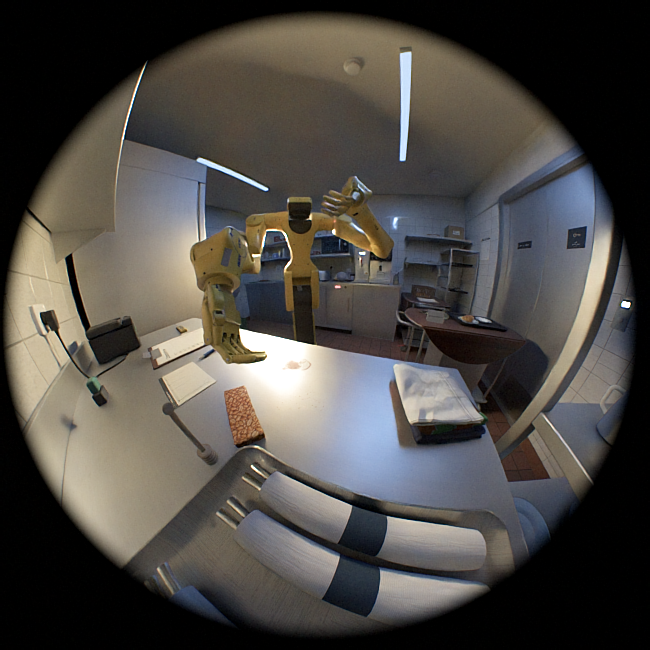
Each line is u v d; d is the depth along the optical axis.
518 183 0.454
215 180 1.326
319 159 1.247
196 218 0.724
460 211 1.580
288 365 0.344
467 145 0.561
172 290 0.706
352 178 0.291
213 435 0.164
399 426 0.184
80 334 0.229
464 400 0.170
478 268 1.437
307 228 0.704
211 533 0.052
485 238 1.187
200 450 0.118
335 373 0.316
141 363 0.297
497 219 0.892
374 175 1.509
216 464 0.125
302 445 0.167
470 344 0.729
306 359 0.370
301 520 0.067
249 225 0.601
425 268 2.190
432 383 0.220
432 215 1.823
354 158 1.202
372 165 1.296
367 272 2.412
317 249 2.873
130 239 0.409
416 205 1.871
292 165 1.339
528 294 0.684
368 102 0.463
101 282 0.326
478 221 1.260
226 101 0.359
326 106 0.533
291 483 0.098
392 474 0.121
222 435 0.167
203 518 0.062
